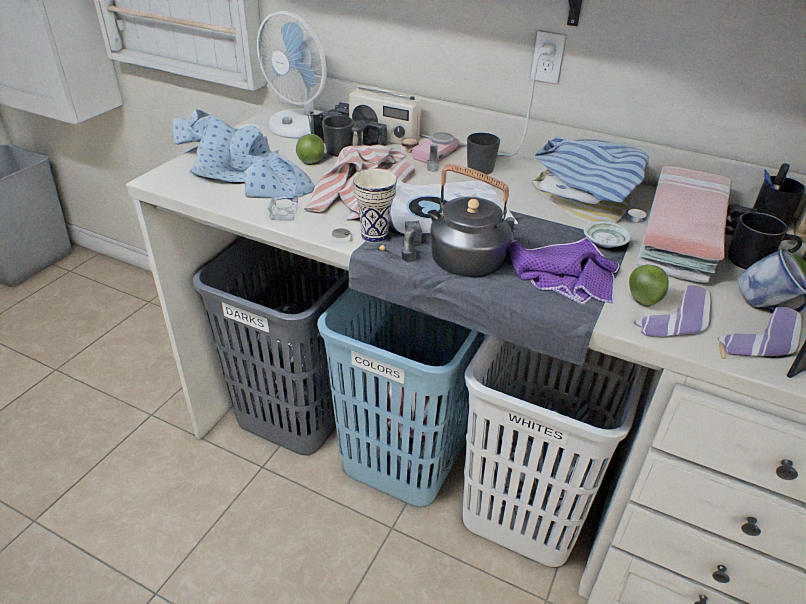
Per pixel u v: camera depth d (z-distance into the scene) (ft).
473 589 5.556
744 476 3.713
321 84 5.457
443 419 5.398
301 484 6.369
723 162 4.830
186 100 7.098
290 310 6.641
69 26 6.688
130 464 6.504
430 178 5.182
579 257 4.022
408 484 6.026
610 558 4.658
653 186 5.175
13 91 7.259
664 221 4.173
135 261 9.207
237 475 6.433
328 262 4.622
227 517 6.052
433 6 5.263
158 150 7.757
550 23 4.919
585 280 3.936
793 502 3.674
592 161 4.809
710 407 3.563
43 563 5.639
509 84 5.326
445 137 5.494
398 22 5.476
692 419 3.658
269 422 6.536
